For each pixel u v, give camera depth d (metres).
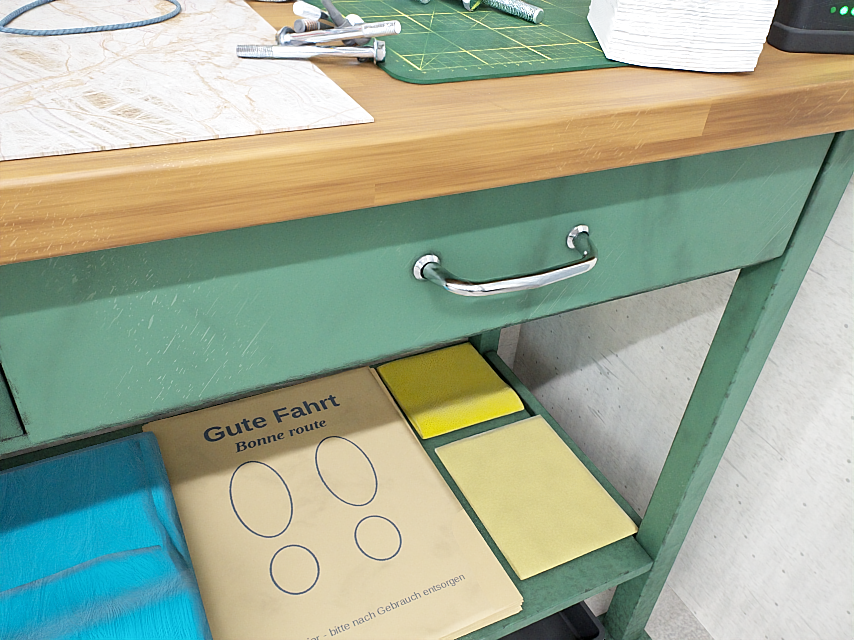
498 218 0.488
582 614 1.092
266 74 0.421
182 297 0.413
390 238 0.456
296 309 0.455
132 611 0.755
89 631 0.731
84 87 0.382
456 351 1.298
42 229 0.311
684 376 1.059
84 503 0.897
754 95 0.467
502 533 0.983
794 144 0.588
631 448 1.211
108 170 0.311
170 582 0.803
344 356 0.496
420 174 0.383
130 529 0.869
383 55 0.444
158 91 0.385
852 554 0.868
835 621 0.912
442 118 0.389
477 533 0.978
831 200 0.663
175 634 0.745
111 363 0.417
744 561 1.031
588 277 0.566
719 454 0.868
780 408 0.916
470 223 0.479
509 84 0.446
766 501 0.970
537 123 0.400
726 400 0.796
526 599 0.911
